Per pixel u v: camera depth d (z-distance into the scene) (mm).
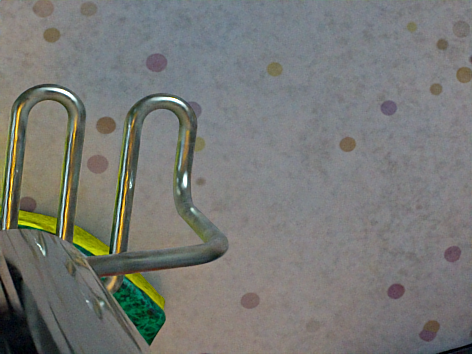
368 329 270
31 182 242
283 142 252
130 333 83
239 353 264
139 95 242
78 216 246
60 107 239
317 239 260
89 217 247
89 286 94
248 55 246
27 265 97
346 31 249
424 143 260
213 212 253
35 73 236
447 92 259
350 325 268
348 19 249
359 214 261
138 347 79
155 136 245
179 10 239
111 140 243
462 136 262
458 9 254
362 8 249
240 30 244
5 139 238
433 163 262
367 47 251
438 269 270
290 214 257
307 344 267
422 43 254
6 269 96
